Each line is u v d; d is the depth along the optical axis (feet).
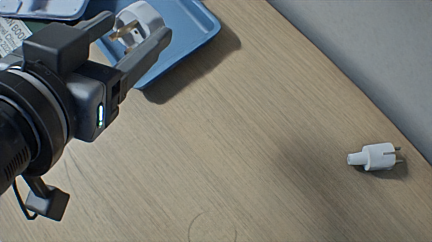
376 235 1.580
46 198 0.853
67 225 1.609
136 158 1.706
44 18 1.813
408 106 1.641
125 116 1.770
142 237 1.594
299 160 1.696
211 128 1.748
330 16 1.700
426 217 1.597
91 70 0.803
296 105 1.780
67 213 1.626
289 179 1.669
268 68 1.842
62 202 0.892
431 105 1.495
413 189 1.642
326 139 1.726
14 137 0.623
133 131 1.746
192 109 1.778
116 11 1.939
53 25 0.790
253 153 1.709
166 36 1.100
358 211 1.617
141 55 0.961
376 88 1.769
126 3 1.955
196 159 1.703
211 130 1.745
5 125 0.615
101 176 1.680
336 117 1.759
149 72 1.823
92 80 0.769
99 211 1.630
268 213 1.623
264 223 1.609
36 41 0.722
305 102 1.784
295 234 1.592
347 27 1.651
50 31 0.765
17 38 1.835
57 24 0.796
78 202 1.642
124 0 1.961
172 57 1.847
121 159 1.705
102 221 1.616
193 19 1.913
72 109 0.735
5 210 1.626
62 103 0.709
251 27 1.916
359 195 1.640
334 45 1.831
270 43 1.886
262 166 1.689
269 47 1.879
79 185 1.667
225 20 1.931
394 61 1.531
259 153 1.708
